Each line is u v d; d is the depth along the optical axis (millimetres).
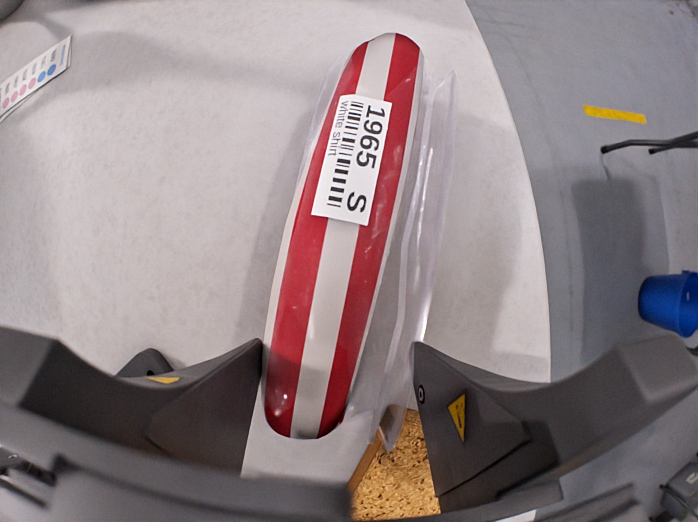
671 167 995
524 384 68
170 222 167
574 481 1022
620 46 954
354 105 116
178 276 168
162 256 167
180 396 65
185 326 169
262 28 164
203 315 170
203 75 163
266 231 170
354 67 121
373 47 117
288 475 177
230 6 161
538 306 182
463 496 76
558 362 975
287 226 132
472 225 177
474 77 174
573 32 934
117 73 158
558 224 953
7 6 132
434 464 101
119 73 158
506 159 177
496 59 917
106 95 159
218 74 164
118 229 164
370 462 160
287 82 167
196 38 161
